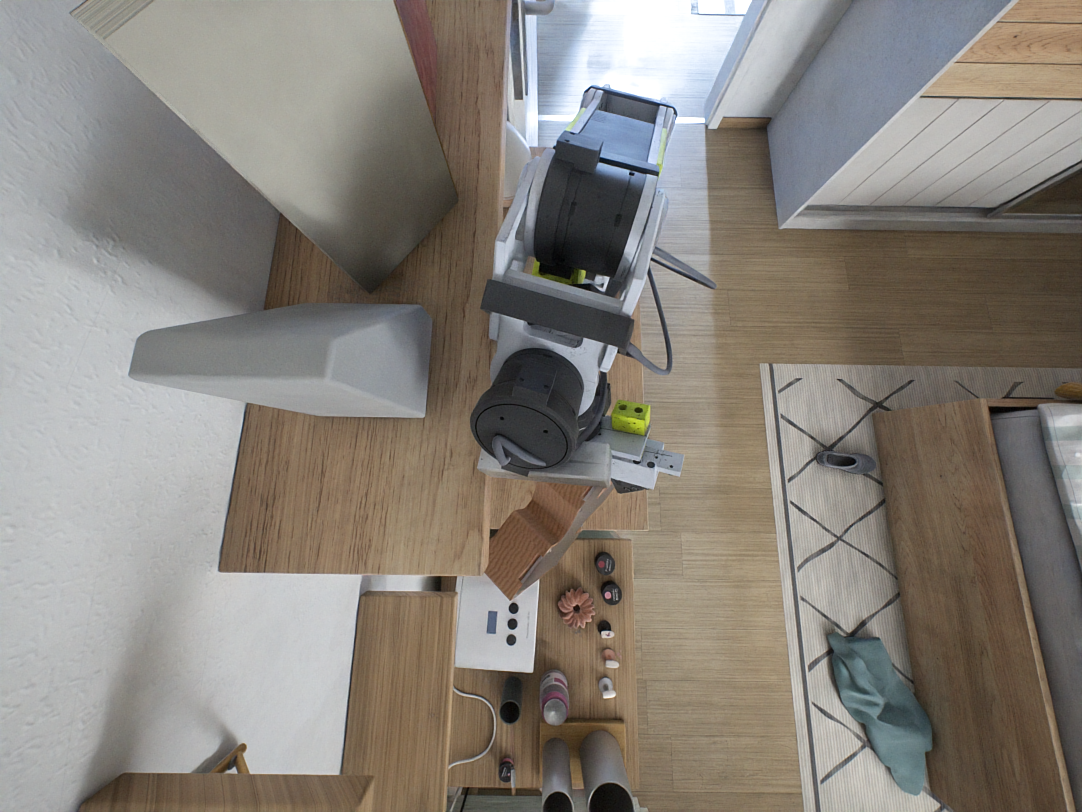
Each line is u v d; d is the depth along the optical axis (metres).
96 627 0.188
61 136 0.172
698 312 1.682
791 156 1.683
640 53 1.960
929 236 1.763
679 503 1.521
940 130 1.282
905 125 1.265
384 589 0.533
